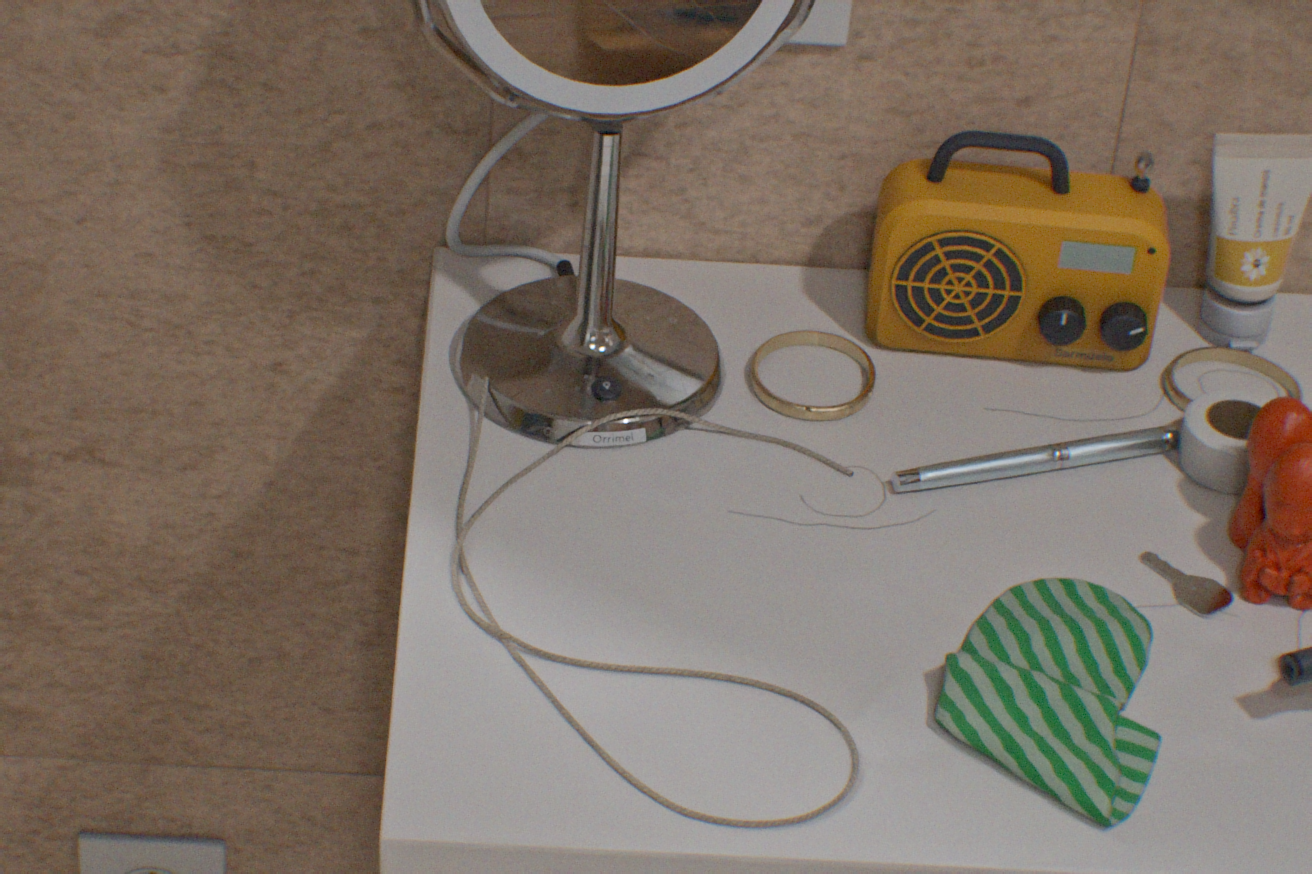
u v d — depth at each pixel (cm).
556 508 149.3
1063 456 153.2
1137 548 149.8
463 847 132.1
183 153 162.7
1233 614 146.5
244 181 163.7
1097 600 146.1
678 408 153.8
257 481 175.0
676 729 138.1
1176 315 164.8
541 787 134.8
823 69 159.7
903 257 156.8
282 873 192.4
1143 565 148.8
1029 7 157.7
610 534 148.1
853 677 141.4
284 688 183.8
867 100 160.8
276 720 185.2
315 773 187.6
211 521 176.6
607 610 143.9
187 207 164.6
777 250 166.1
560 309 158.1
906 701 140.4
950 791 136.2
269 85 160.4
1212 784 137.5
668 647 142.2
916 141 162.2
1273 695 142.3
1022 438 155.8
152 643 181.8
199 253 166.3
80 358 170.2
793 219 165.0
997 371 160.0
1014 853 133.5
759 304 163.2
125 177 163.6
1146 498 152.7
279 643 181.8
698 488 151.2
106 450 173.8
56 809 189.4
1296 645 145.0
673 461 152.7
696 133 161.9
